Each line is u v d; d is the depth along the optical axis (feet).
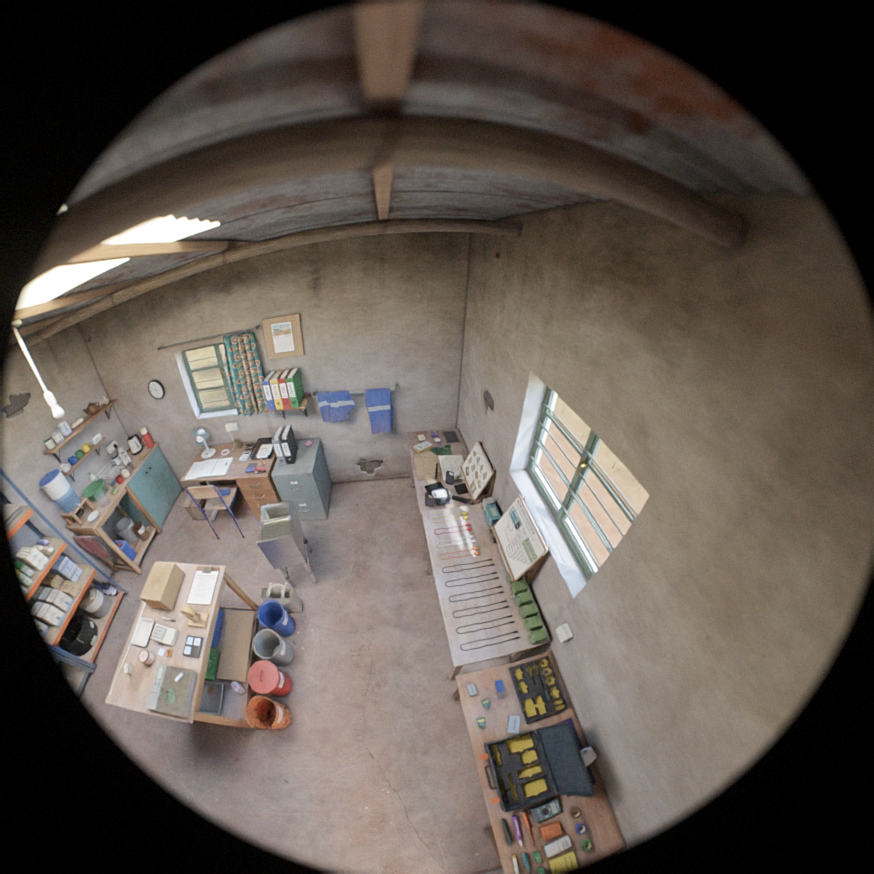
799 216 0.749
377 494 11.647
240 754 3.513
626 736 2.269
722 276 1.472
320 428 10.364
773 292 1.103
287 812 2.734
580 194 2.541
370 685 5.749
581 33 0.354
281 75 0.525
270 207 2.566
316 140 0.718
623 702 2.516
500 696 3.886
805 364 0.992
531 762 2.821
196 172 0.637
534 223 4.136
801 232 0.779
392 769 3.987
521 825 1.990
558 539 5.112
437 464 8.645
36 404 3.849
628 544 2.949
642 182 0.979
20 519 2.742
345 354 9.000
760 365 1.333
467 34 0.439
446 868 2.182
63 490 4.345
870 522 0.608
